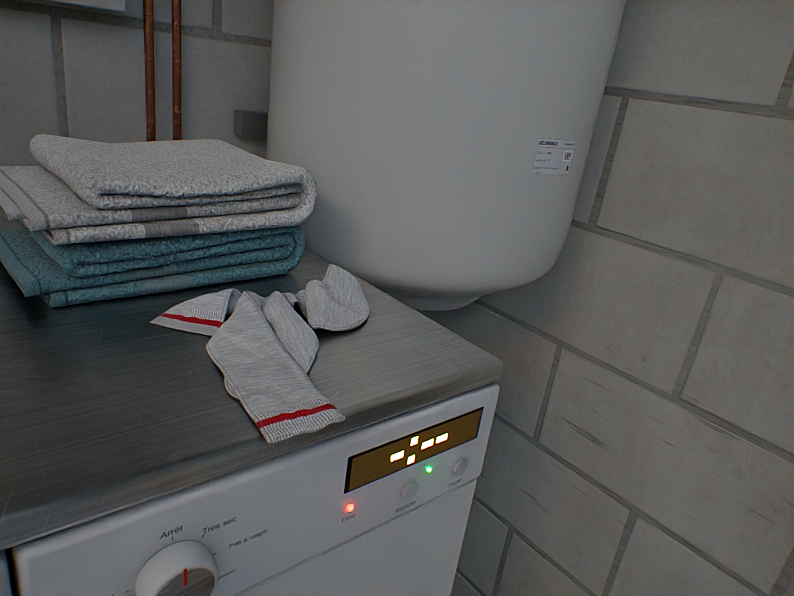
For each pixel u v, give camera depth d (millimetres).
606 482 1061
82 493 306
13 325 459
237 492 369
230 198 564
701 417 913
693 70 851
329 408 402
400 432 454
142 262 529
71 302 500
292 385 420
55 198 498
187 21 881
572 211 855
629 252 967
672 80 876
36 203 479
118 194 495
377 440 439
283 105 768
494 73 656
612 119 958
